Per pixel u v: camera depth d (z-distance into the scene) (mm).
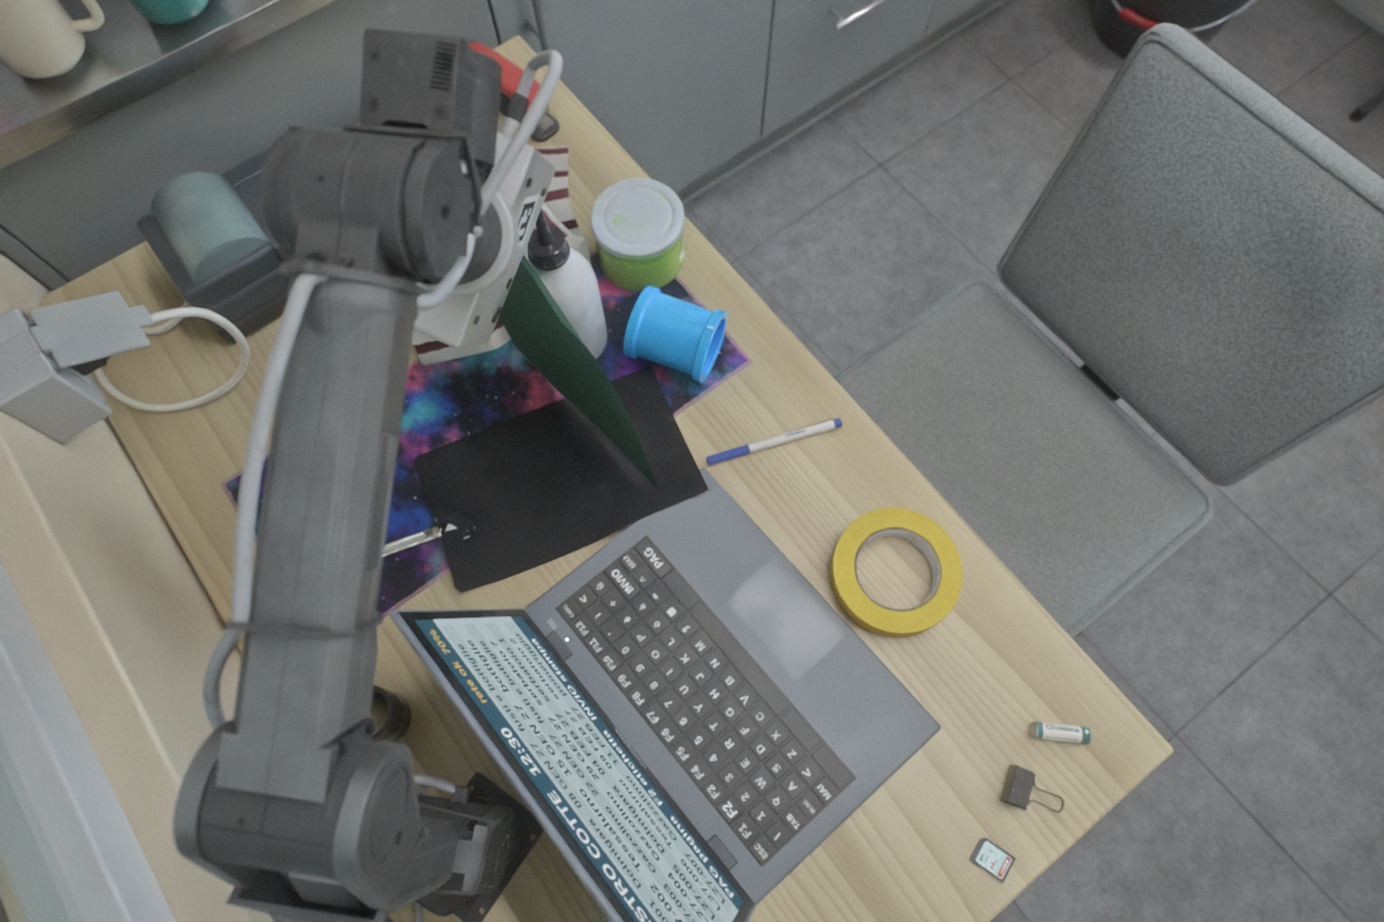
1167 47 900
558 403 921
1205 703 1519
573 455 901
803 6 1529
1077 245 1117
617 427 809
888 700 799
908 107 1997
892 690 802
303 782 373
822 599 834
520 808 776
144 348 954
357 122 1134
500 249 512
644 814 692
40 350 729
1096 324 1163
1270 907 1406
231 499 889
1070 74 2026
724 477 892
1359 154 1933
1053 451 1189
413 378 936
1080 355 1232
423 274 391
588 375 767
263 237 879
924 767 790
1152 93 928
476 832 606
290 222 371
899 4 1713
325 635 372
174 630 744
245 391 934
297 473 375
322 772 373
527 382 932
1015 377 1229
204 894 569
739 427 912
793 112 1775
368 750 397
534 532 872
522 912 751
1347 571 1600
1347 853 1433
